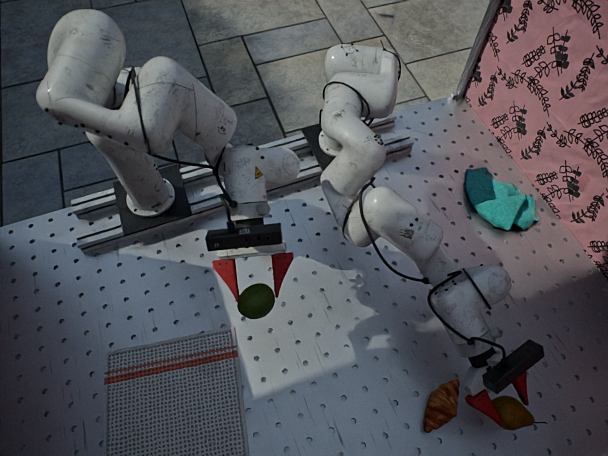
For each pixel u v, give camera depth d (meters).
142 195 1.091
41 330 1.044
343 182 0.897
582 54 0.984
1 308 1.071
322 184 0.937
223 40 2.710
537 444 0.928
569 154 1.106
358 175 0.871
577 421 0.951
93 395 0.974
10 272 1.119
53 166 2.205
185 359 1.009
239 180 0.773
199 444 0.921
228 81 2.521
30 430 0.935
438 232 0.837
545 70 1.094
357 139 0.831
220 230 0.733
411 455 0.916
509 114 1.263
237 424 0.941
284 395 0.974
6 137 2.297
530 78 1.148
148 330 1.046
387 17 2.828
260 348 1.026
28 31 2.733
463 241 1.173
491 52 1.253
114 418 0.945
